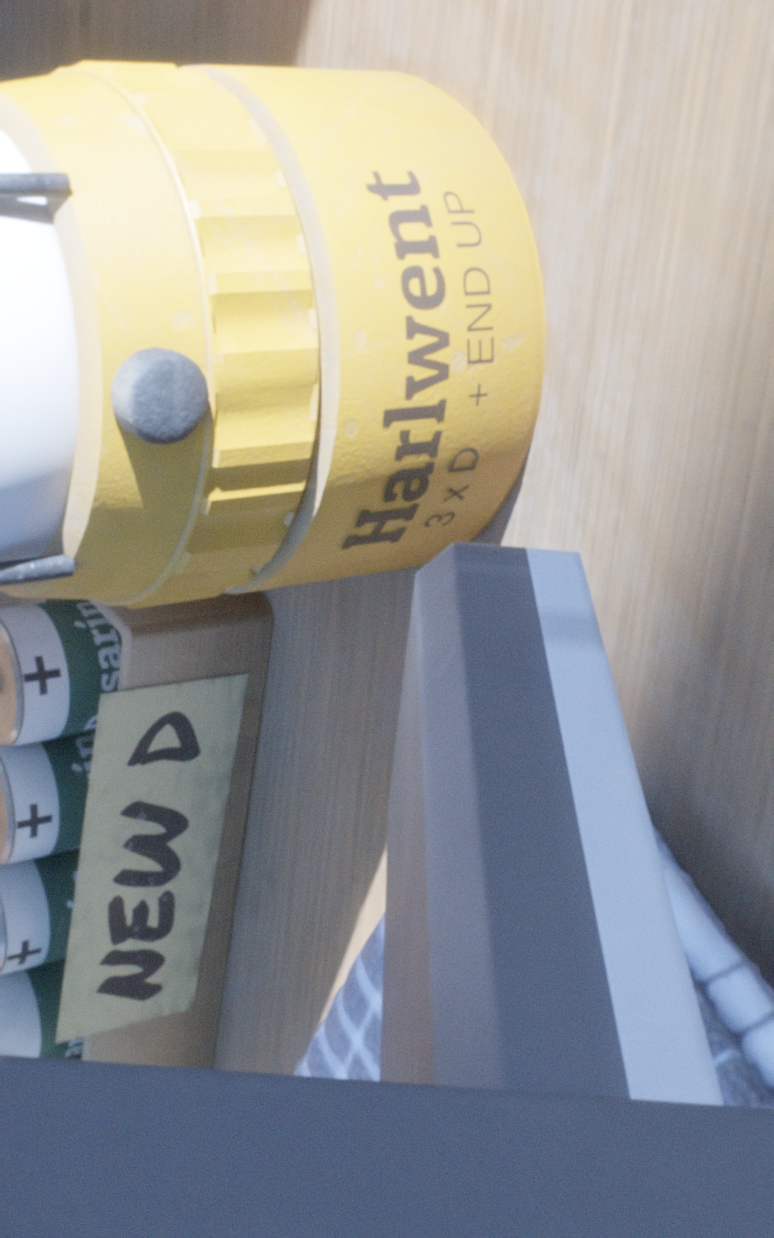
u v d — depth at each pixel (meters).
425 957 0.072
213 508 0.331
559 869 0.072
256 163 0.331
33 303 0.308
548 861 0.073
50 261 0.312
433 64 0.378
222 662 0.459
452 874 0.073
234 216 0.322
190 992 0.506
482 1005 0.064
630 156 0.334
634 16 0.328
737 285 0.317
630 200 0.336
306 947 0.472
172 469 0.325
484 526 0.382
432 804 0.080
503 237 0.353
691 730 0.342
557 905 0.070
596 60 0.338
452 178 0.351
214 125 0.334
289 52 0.422
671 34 0.321
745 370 0.318
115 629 0.456
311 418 0.335
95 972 0.483
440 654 0.092
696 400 0.329
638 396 0.341
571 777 0.080
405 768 0.097
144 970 0.493
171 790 0.469
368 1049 0.333
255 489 0.334
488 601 0.097
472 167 0.355
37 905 0.476
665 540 0.340
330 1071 0.346
